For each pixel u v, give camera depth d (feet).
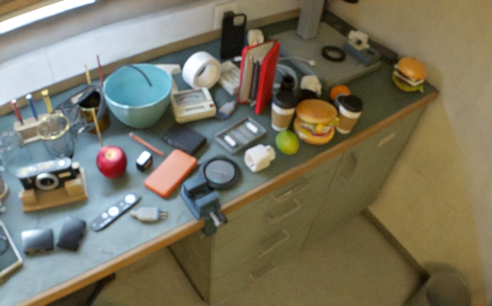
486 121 3.801
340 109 3.421
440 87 4.196
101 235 2.692
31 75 3.199
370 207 6.166
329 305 5.285
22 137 3.139
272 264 5.050
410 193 5.272
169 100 3.282
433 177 4.795
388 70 4.371
